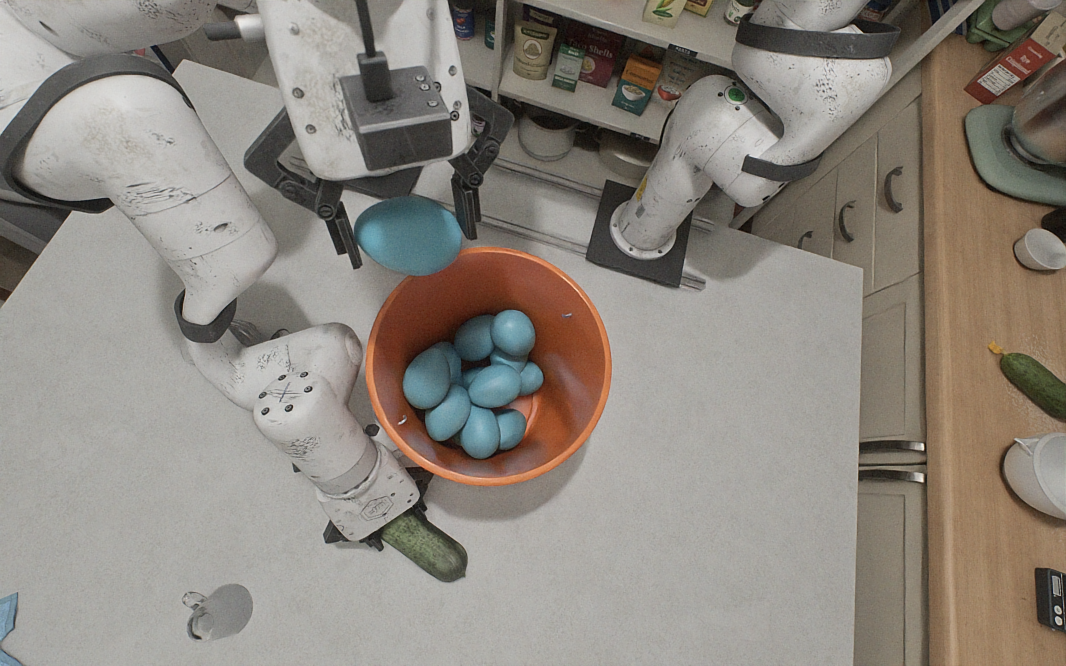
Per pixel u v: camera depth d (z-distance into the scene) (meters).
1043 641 0.661
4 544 0.603
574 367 0.577
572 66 1.412
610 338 0.787
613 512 0.697
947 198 0.910
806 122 0.464
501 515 0.679
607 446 0.728
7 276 1.551
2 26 0.315
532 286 0.557
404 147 0.202
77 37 0.330
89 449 0.648
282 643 0.601
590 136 1.881
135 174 0.310
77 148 0.297
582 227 0.851
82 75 0.288
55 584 0.595
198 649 0.589
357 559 0.641
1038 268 0.853
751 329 0.822
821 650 0.668
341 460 0.461
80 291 0.716
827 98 0.440
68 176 0.317
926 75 1.051
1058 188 0.900
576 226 0.851
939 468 0.741
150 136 0.305
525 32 1.362
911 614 0.733
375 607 0.625
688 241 0.867
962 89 1.016
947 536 0.699
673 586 0.674
